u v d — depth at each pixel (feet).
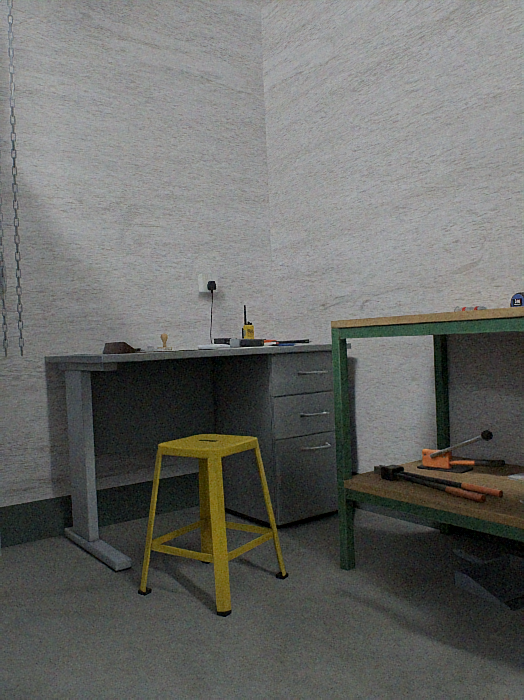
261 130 10.388
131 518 8.891
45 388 8.203
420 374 8.017
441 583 6.140
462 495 5.596
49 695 4.388
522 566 6.286
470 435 7.439
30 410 8.082
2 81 7.906
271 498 8.101
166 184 9.314
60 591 6.334
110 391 8.189
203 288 9.512
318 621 5.432
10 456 7.921
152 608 5.846
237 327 10.047
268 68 10.306
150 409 8.530
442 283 7.676
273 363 7.992
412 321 5.747
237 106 10.103
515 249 6.855
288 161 9.991
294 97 9.799
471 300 7.348
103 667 4.769
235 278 10.037
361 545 7.403
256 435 8.314
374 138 8.474
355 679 4.459
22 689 4.475
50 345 8.251
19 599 6.154
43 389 8.187
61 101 8.369
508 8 6.761
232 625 5.425
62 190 8.369
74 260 8.460
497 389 7.117
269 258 10.452
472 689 4.246
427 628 5.197
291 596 6.000
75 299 8.462
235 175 10.062
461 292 7.457
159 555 7.346
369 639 5.057
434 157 7.682
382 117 8.338
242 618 5.558
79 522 7.764
